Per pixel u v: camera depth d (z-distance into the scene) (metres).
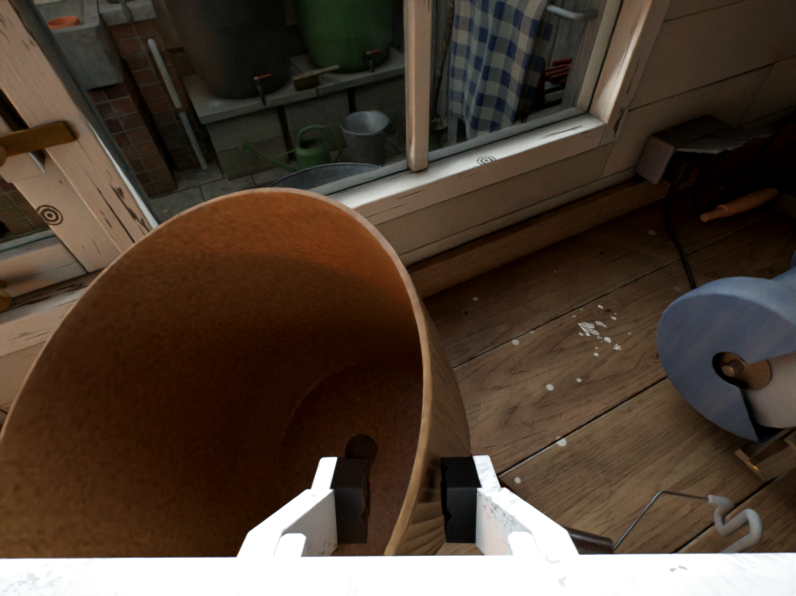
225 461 0.273
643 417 0.549
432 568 0.077
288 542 0.093
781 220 0.792
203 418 0.264
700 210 0.798
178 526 0.225
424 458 0.111
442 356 0.149
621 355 0.612
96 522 0.192
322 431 0.299
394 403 0.289
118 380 0.220
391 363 0.302
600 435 0.536
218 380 0.270
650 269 0.722
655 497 0.434
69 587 0.074
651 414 0.552
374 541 0.256
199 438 0.260
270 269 0.237
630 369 0.596
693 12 0.571
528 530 0.096
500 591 0.071
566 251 0.759
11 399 0.488
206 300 0.240
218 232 0.209
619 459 0.515
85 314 0.201
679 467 0.507
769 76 0.765
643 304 0.672
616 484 0.497
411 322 0.232
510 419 0.554
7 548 0.159
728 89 0.733
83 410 0.205
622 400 0.566
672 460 0.512
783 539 0.453
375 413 0.291
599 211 0.769
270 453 0.299
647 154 0.730
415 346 0.271
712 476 0.498
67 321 0.196
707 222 0.797
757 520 0.370
